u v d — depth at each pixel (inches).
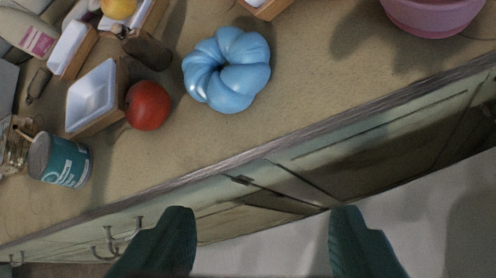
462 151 27.72
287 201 26.91
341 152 17.18
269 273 14.70
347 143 15.93
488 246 10.28
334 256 4.45
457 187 11.60
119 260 3.48
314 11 13.19
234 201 22.40
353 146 16.66
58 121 21.38
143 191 14.92
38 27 23.62
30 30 23.15
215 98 12.61
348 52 11.87
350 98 11.34
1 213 23.51
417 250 11.75
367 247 3.47
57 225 18.31
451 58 9.72
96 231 23.59
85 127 16.57
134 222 22.64
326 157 17.41
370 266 3.12
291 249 14.56
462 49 9.56
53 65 21.40
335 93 11.69
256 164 15.57
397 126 15.26
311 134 12.49
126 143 16.55
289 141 12.59
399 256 12.07
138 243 3.86
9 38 22.54
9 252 28.20
